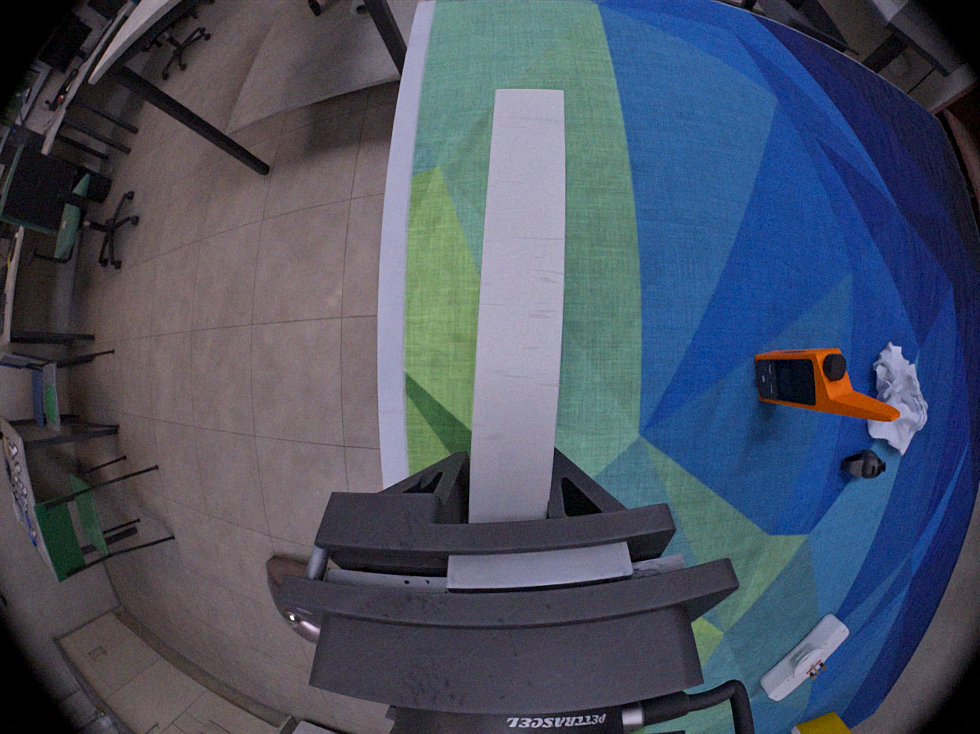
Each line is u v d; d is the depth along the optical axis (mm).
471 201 342
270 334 1139
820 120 291
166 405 1217
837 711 277
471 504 106
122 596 1405
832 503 303
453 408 346
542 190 102
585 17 323
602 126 327
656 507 70
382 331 355
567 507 121
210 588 1225
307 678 1179
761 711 306
